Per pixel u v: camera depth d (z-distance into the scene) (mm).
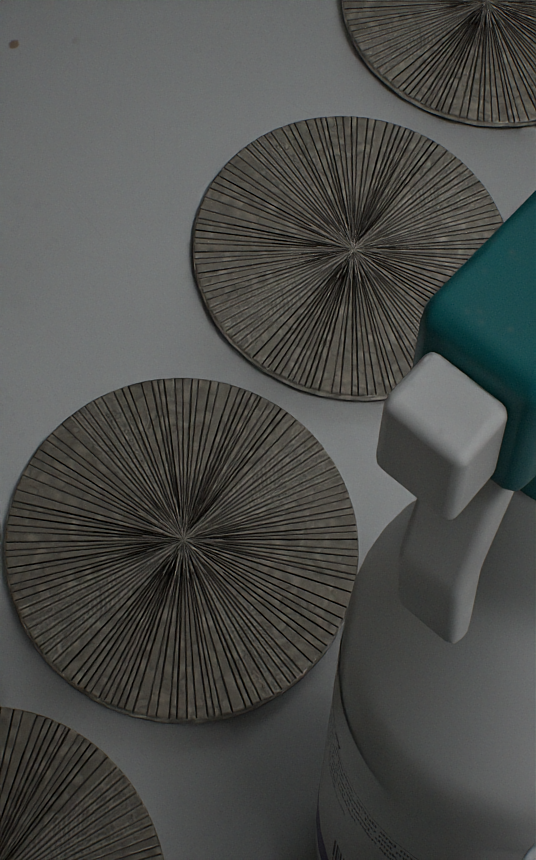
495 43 649
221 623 528
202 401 566
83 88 633
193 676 519
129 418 562
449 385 287
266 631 527
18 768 502
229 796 505
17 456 557
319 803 477
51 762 504
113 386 571
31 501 545
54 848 491
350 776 432
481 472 290
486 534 318
